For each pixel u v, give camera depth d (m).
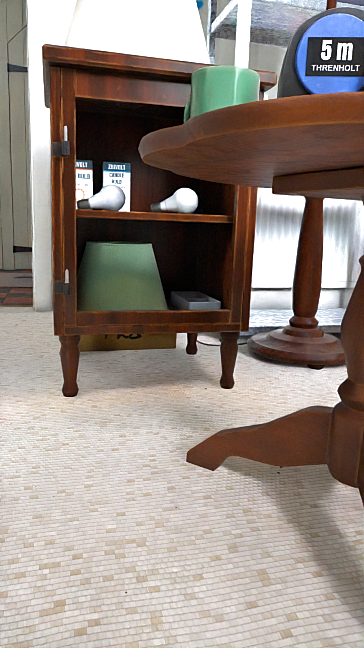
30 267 3.299
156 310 0.964
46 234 1.794
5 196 3.171
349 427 0.553
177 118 1.198
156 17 0.876
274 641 0.413
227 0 1.799
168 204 1.082
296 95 0.335
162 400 0.964
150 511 0.592
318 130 0.312
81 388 1.016
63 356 0.942
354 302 0.541
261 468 0.707
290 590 0.471
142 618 0.431
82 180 1.115
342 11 0.322
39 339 1.415
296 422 0.613
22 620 0.425
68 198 0.871
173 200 1.077
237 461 0.726
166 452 0.746
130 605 0.446
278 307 2.085
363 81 0.326
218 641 0.410
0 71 3.022
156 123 1.202
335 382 1.118
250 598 0.459
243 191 0.949
